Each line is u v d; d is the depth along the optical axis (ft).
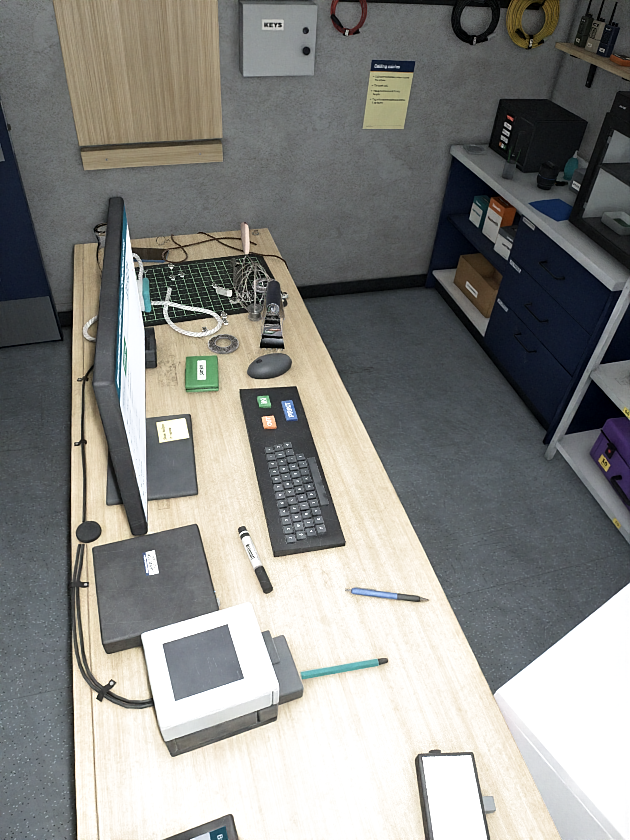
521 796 2.550
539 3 8.200
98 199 8.621
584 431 8.130
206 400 4.296
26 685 5.644
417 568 3.381
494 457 8.221
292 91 8.320
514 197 8.118
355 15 7.840
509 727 2.880
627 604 3.234
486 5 8.159
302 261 10.314
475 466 8.079
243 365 4.606
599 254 7.035
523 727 2.776
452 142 9.517
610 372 7.082
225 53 7.747
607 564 7.036
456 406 8.942
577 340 7.441
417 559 3.425
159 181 8.691
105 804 2.442
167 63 7.418
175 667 2.476
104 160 8.116
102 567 3.115
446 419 8.723
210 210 9.220
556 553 7.117
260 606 3.158
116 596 3.000
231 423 4.141
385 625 3.118
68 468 7.649
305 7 7.355
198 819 2.426
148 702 2.752
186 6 7.044
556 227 7.496
